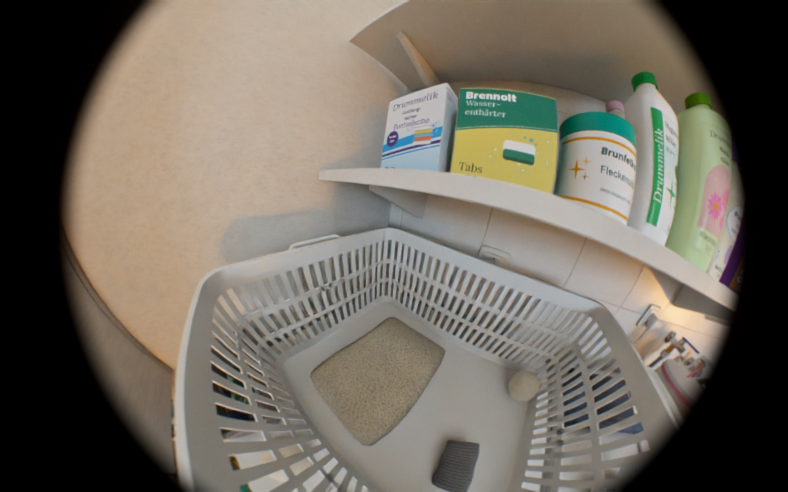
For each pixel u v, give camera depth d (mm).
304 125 175
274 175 167
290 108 141
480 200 82
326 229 284
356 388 121
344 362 159
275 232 192
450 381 170
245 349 72
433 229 375
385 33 112
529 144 95
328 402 94
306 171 212
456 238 340
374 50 159
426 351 203
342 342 235
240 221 135
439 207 353
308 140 193
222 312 65
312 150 207
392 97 302
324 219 274
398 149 203
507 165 114
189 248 59
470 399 125
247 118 94
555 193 105
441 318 279
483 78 195
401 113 186
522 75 131
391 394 120
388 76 258
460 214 323
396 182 119
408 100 172
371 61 200
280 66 85
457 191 90
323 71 145
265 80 83
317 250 198
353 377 137
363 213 364
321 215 265
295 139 174
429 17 70
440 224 360
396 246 467
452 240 347
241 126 92
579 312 98
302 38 73
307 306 193
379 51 163
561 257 187
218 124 60
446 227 351
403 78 262
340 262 341
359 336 260
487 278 213
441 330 281
